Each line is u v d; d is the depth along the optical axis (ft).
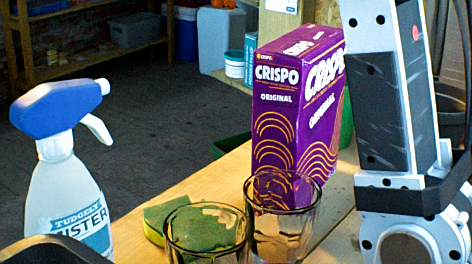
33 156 8.381
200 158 8.466
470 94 1.265
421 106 1.233
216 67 11.645
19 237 6.452
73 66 10.386
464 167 1.274
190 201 2.147
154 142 8.929
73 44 11.042
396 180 1.189
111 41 11.899
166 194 2.351
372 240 1.313
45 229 1.544
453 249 1.182
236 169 2.566
